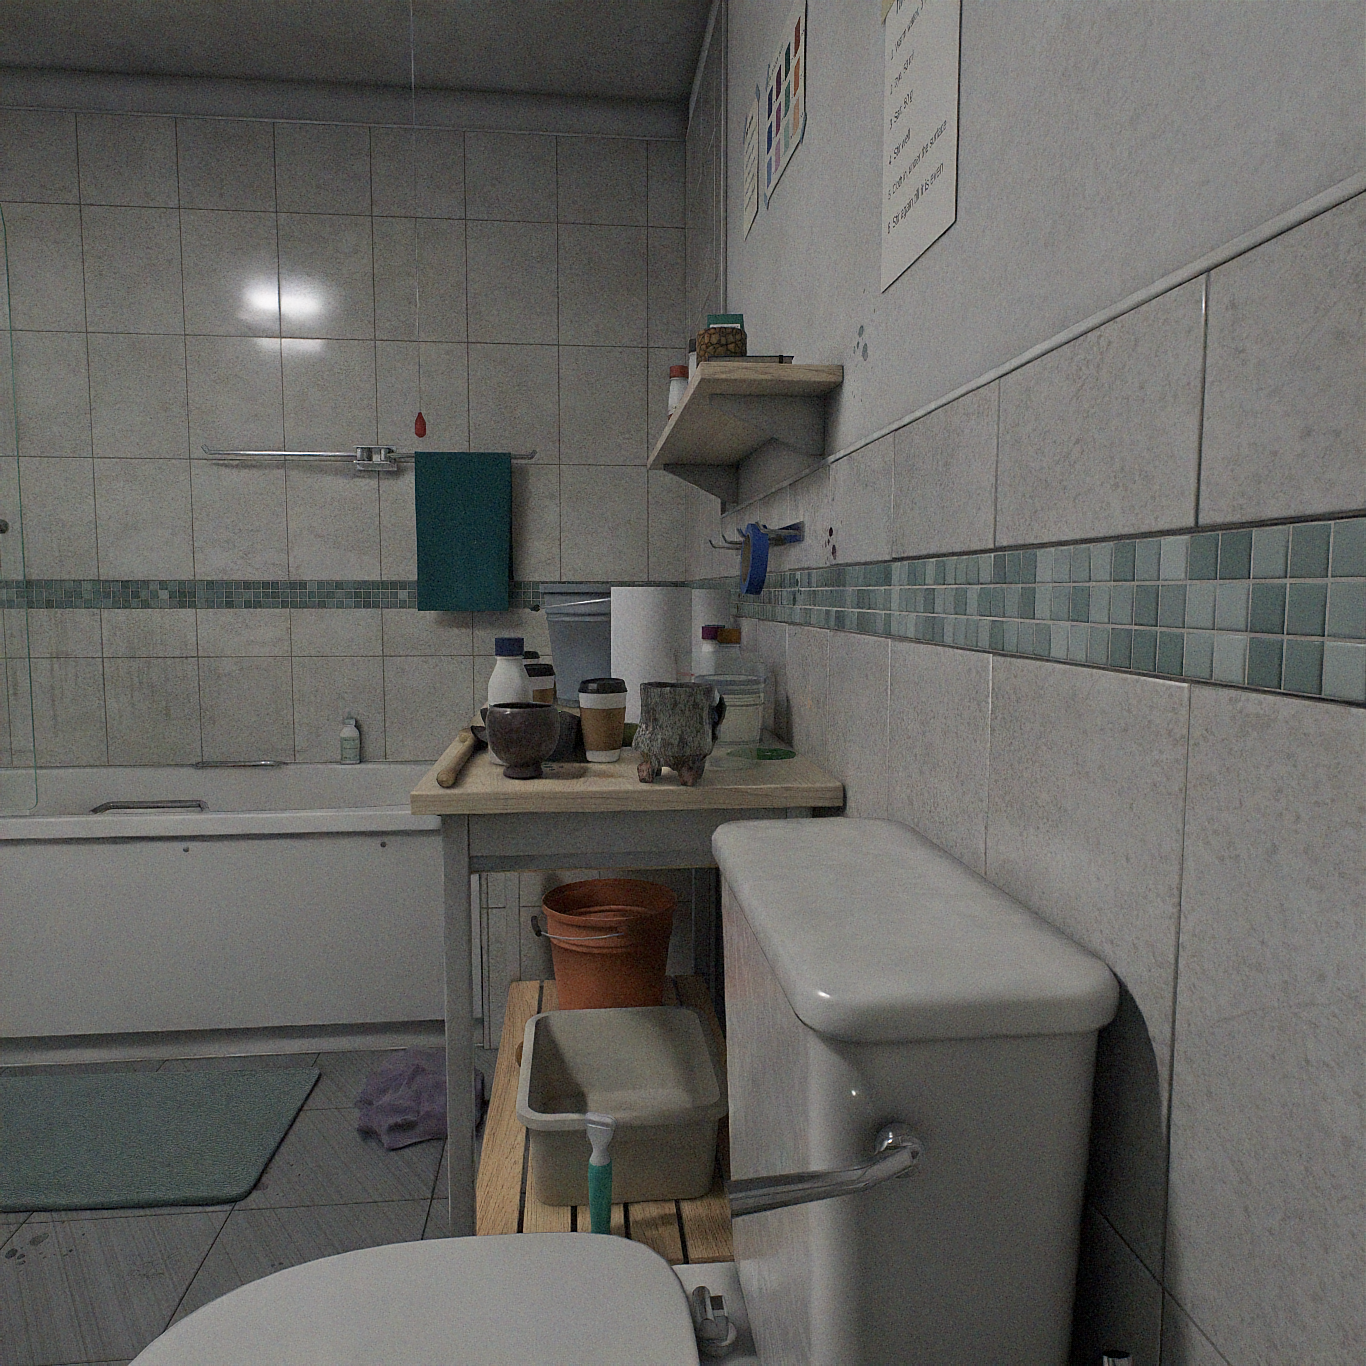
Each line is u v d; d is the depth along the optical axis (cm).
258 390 279.3
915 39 95.6
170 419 277.6
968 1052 56.1
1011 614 73.8
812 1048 57.8
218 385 278.1
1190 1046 52.6
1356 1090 41.3
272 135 273.9
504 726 120.2
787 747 147.5
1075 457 64.2
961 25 85.0
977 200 81.9
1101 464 61.0
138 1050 226.5
